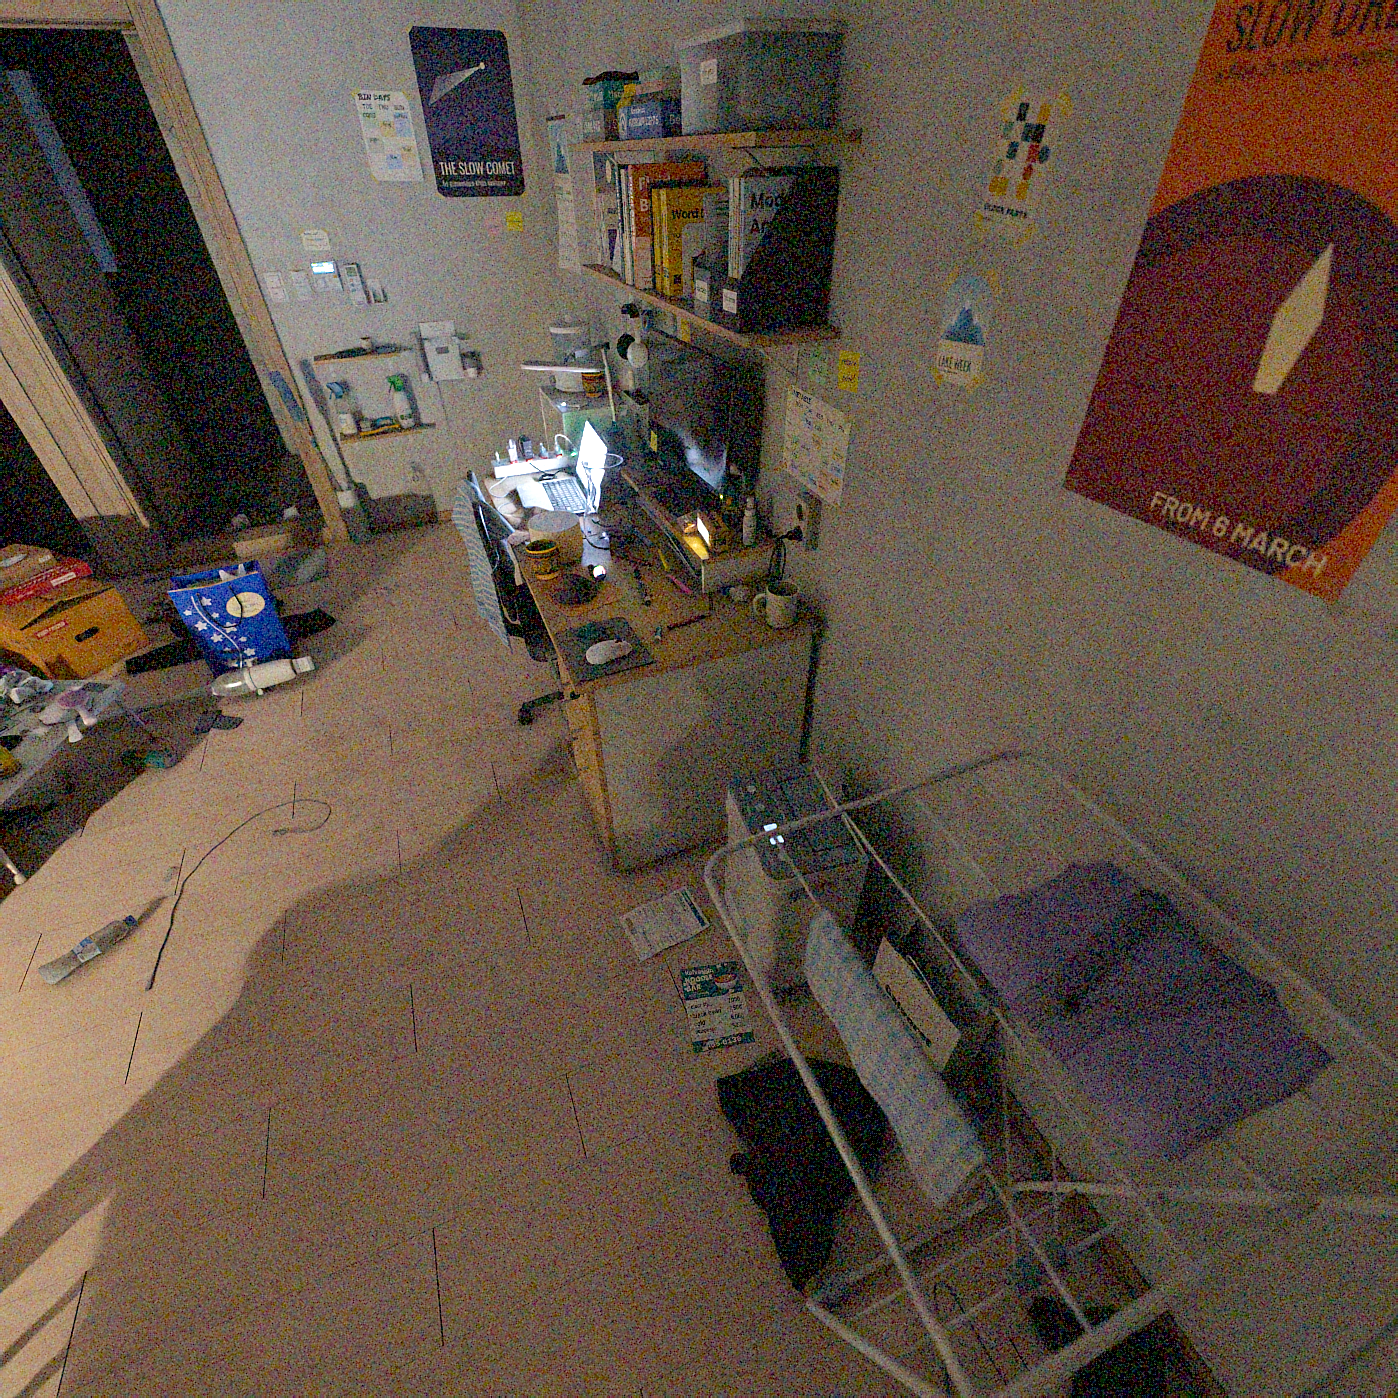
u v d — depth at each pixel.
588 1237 1.326
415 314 3.314
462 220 3.169
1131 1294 1.242
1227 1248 0.590
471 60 2.865
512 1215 1.357
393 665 2.836
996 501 1.078
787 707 1.823
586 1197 1.377
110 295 3.506
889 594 1.411
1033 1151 1.417
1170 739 0.902
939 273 1.069
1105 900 0.830
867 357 1.284
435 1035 1.638
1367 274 0.608
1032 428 0.981
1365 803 0.714
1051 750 1.103
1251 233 0.680
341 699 2.666
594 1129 1.473
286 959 1.804
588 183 2.525
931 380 1.144
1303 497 0.695
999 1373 1.164
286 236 2.974
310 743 2.470
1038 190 0.879
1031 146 0.872
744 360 1.741
